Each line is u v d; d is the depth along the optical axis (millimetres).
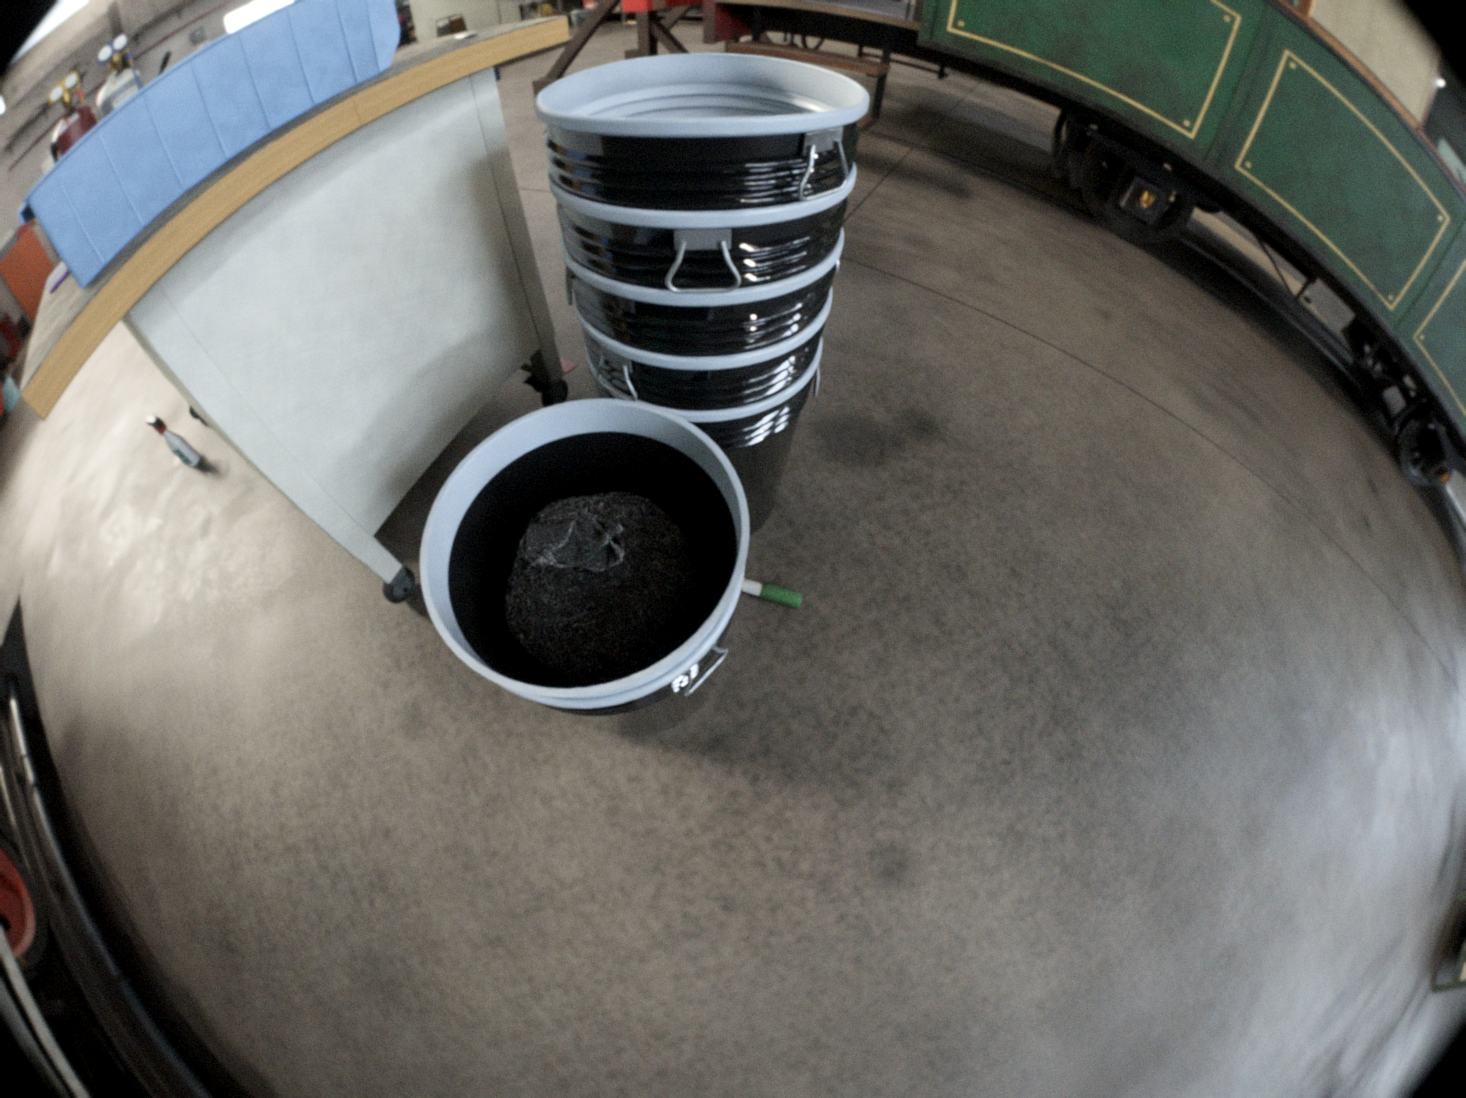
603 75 442
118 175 147
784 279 486
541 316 892
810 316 574
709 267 447
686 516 717
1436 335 620
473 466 546
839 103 442
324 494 616
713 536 681
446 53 337
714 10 1477
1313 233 904
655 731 808
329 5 209
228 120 221
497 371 861
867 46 1622
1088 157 1616
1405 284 651
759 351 558
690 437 568
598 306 525
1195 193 1329
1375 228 636
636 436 617
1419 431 1139
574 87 425
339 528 667
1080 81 1110
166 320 292
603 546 537
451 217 593
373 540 751
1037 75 1185
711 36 1602
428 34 5472
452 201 577
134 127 130
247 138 254
